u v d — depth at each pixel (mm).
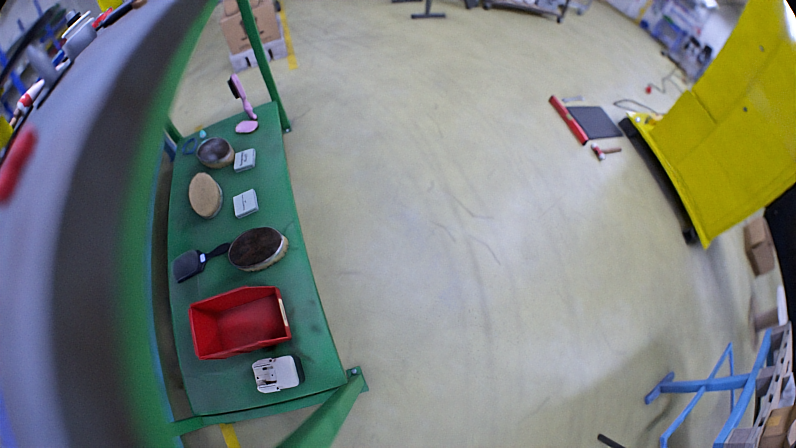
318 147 1173
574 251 1008
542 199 1107
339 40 1614
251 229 723
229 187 844
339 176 1110
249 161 865
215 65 1537
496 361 829
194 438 631
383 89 1361
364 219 1032
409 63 1488
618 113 1490
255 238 711
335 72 1429
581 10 2488
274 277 725
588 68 1742
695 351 776
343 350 833
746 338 728
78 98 58
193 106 1330
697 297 908
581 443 672
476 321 887
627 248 1024
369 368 813
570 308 907
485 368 819
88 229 53
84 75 73
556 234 1038
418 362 826
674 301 906
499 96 1394
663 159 1157
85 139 52
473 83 1430
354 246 985
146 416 66
